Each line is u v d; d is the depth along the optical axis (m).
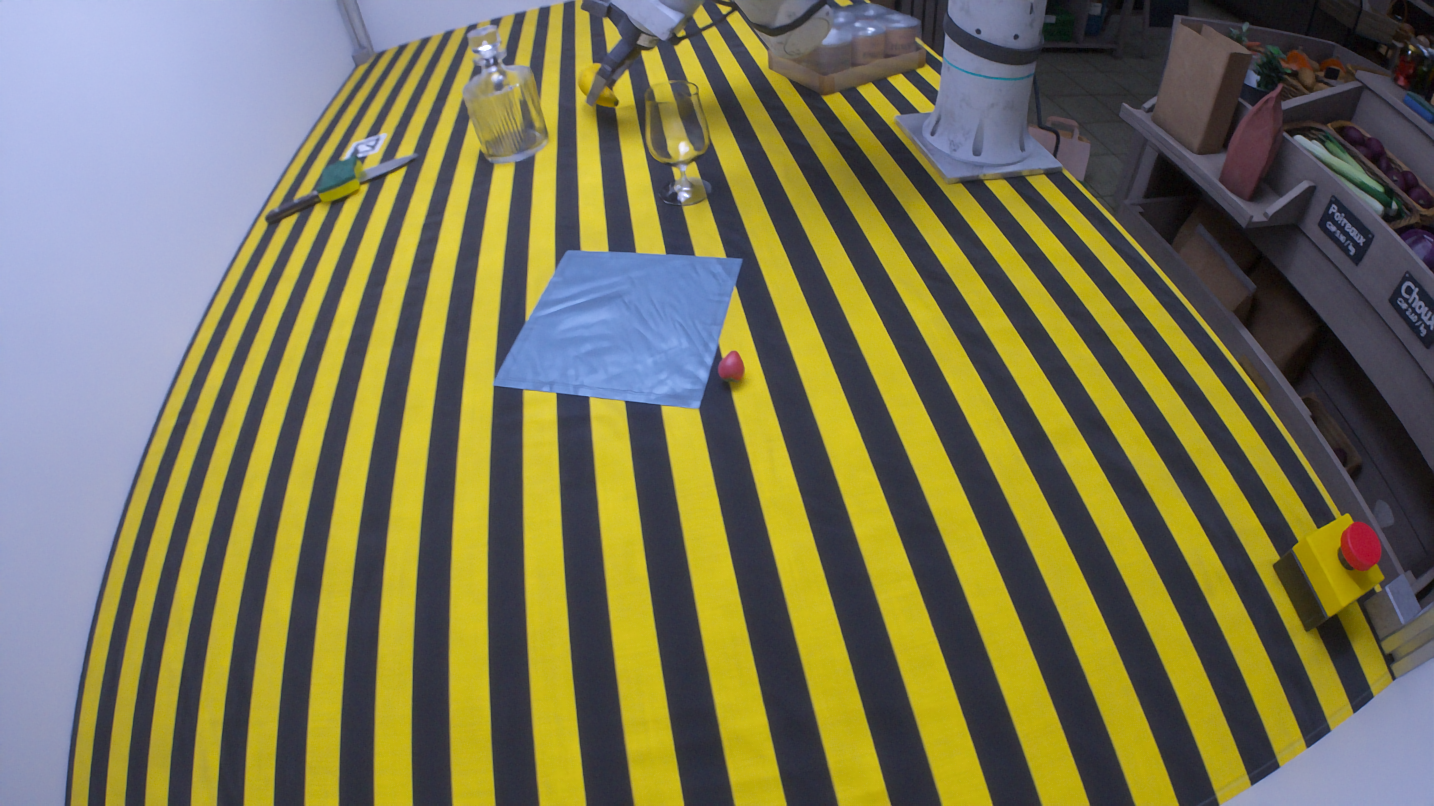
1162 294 0.637
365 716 0.426
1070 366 0.583
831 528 0.503
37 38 0.407
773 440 0.561
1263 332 1.312
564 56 1.202
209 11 0.779
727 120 0.939
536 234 0.790
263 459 0.597
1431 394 0.757
